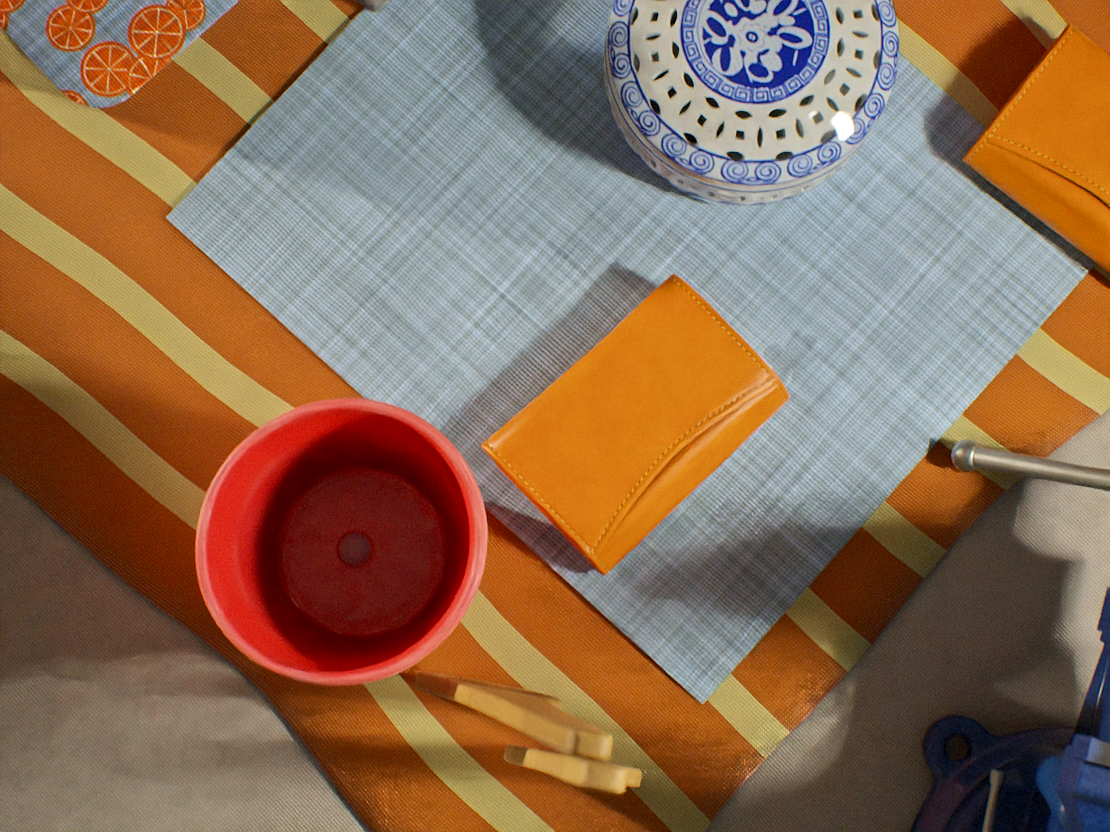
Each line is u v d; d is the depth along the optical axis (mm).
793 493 806
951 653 804
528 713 564
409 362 812
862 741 799
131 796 796
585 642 802
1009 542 809
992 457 789
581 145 823
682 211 820
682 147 770
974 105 827
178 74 828
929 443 809
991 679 802
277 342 815
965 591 807
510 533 807
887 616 803
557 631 802
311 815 795
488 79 826
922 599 806
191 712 800
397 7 829
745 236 818
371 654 746
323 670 712
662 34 768
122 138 825
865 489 807
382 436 748
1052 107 798
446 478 741
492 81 826
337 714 797
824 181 806
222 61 829
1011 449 810
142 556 804
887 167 822
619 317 814
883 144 823
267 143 822
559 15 829
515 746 731
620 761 796
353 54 827
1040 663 803
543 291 816
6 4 830
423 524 799
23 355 814
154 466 809
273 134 823
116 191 822
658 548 804
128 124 825
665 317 787
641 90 771
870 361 813
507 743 797
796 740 799
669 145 771
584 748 502
